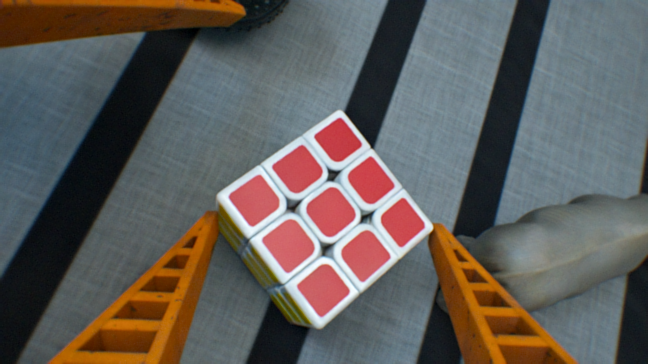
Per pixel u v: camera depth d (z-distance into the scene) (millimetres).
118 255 199
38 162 201
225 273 207
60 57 214
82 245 197
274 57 239
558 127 271
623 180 272
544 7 291
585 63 288
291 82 238
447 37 268
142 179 209
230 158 221
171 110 220
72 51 216
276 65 238
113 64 219
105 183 205
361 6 259
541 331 130
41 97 207
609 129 279
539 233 187
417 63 259
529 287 182
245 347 202
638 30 305
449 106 257
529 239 185
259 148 225
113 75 217
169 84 223
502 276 184
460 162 250
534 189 256
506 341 126
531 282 181
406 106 250
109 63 218
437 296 224
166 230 206
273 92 234
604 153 274
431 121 252
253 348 202
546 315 239
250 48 237
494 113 263
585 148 272
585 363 238
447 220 239
